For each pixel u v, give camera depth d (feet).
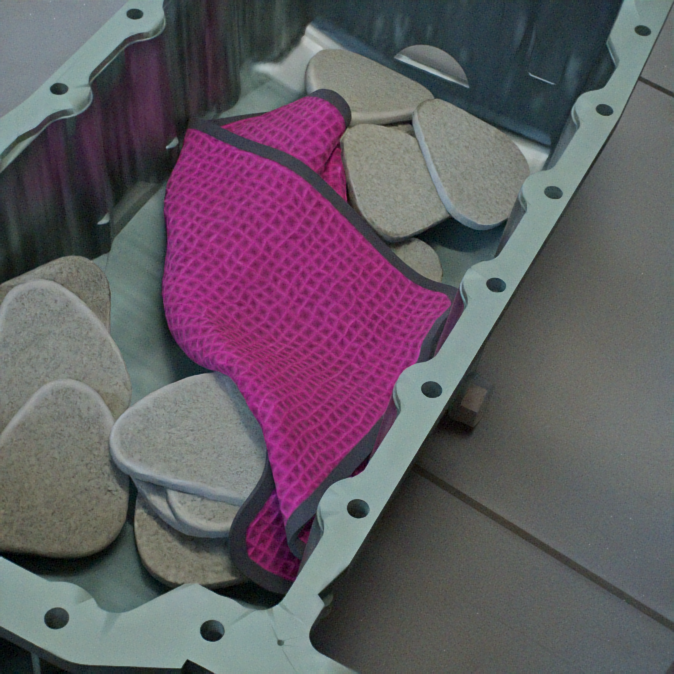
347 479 1.706
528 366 2.302
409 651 1.977
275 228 2.202
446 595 2.035
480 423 2.225
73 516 1.960
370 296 2.220
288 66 2.596
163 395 2.034
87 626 1.562
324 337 2.169
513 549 2.091
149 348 2.211
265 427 1.940
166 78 2.258
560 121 2.534
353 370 2.146
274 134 2.284
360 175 2.316
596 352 2.332
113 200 2.299
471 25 2.516
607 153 2.624
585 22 2.424
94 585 1.982
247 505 1.919
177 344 2.229
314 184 2.231
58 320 2.035
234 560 1.931
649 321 2.383
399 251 2.317
